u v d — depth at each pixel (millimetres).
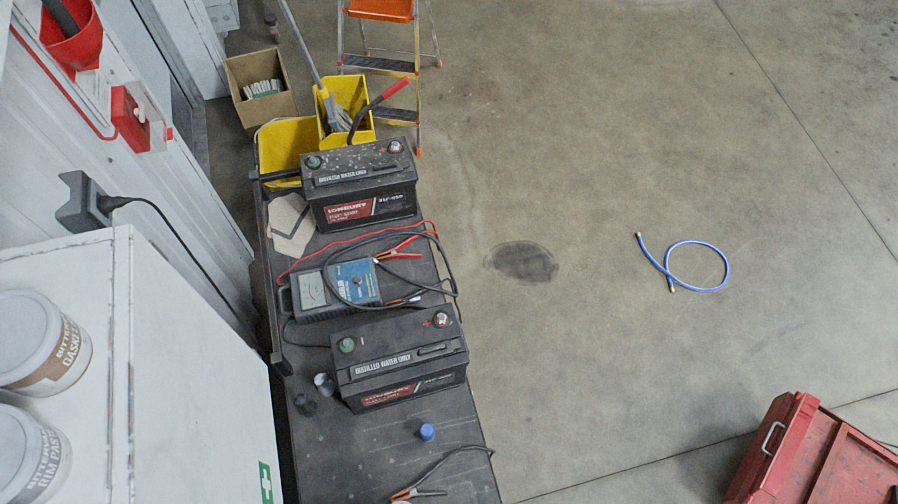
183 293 775
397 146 1736
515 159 2952
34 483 487
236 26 2991
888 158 3016
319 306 1647
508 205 2818
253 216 2752
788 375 2446
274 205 1863
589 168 2937
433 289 1734
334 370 1461
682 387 2410
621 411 2356
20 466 469
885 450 2027
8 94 1041
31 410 558
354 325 1703
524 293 2596
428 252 1825
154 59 2603
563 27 3425
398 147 1742
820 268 2695
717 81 3248
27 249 640
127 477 533
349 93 2425
